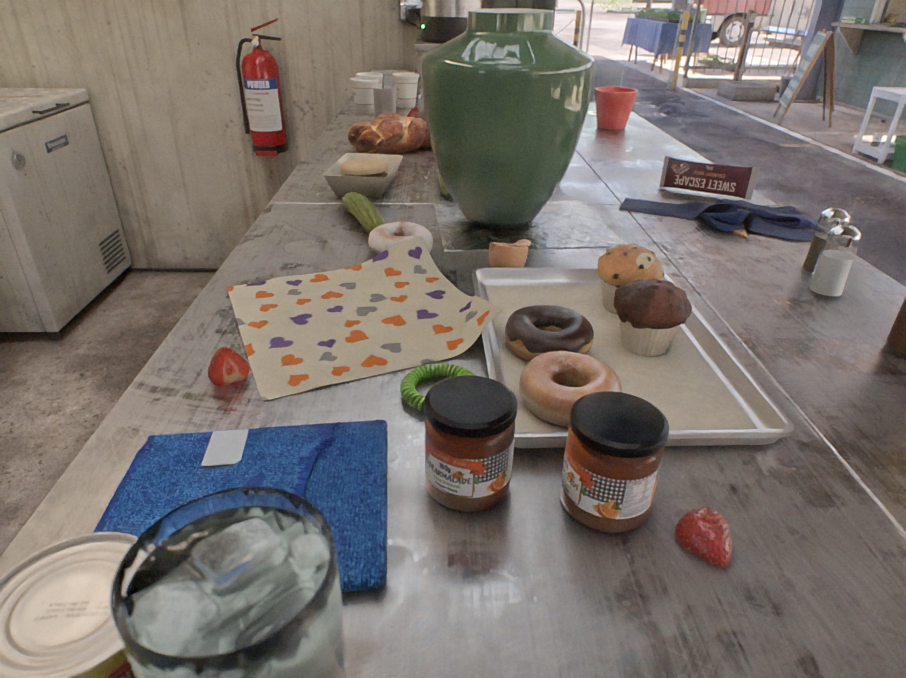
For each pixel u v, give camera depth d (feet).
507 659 1.146
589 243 3.008
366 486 1.476
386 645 1.167
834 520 1.455
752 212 3.143
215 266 9.960
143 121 8.823
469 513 1.462
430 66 2.755
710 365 2.023
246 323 2.254
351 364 2.018
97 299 9.183
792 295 2.523
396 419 1.775
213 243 9.763
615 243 3.012
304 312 2.335
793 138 19.648
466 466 1.381
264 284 2.551
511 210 3.022
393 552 1.359
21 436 6.407
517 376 1.948
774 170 16.148
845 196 14.180
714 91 28.479
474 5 6.287
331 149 4.662
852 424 1.777
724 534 1.346
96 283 8.802
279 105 8.354
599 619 1.220
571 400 1.669
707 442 1.660
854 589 1.288
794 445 1.693
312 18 8.205
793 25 34.658
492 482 1.423
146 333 8.312
